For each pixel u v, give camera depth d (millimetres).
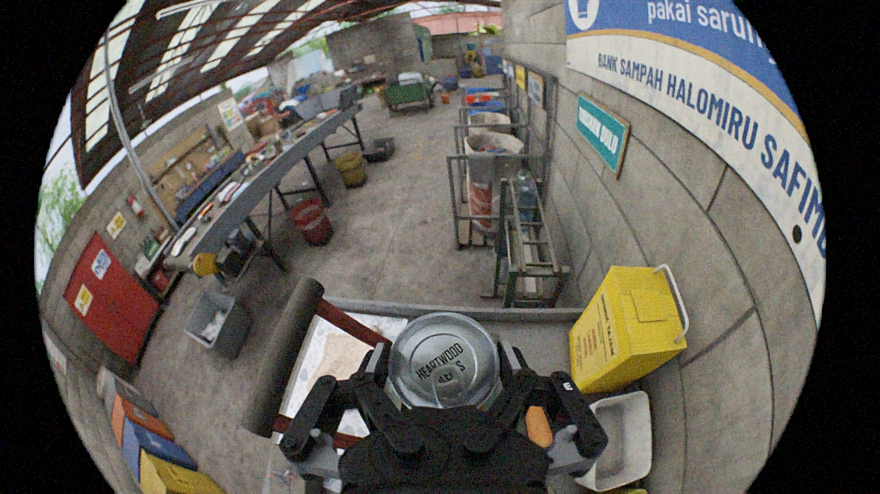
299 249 2210
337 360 557
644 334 263
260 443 1001
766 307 78
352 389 118
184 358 1439
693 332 241
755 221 107
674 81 206
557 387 104
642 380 368
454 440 81
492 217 1610
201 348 1519
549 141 1143
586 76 594
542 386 113
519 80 1566
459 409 101
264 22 3799
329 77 8119
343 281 1850
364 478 61
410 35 6891
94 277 761
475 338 159
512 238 1075
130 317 1303
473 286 1653
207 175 2432
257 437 1028
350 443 182
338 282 1850
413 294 1681
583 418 79
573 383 104
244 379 1325
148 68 1379
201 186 2379
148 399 1035
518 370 127
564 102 873
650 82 279
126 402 556
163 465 378
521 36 1360
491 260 1781
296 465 66
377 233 2177
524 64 1315
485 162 1307
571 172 931
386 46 7305
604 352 338
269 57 7193
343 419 482
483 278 1685
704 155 202
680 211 296
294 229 2464
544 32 853
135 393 843
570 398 94
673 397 246
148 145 1584
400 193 2572
